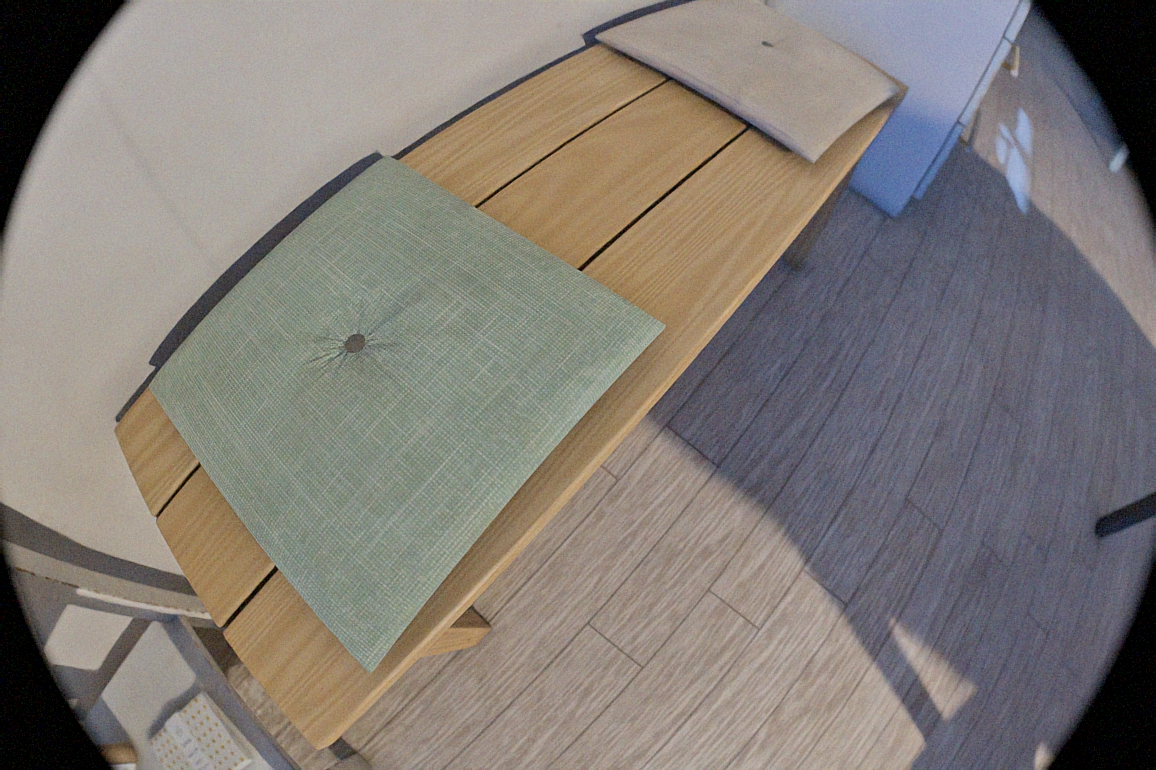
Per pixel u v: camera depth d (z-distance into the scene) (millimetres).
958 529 786
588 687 688
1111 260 1171
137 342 373
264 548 312
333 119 421
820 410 875
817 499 810
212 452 327
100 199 261
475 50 495
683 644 716
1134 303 1097
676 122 538
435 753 632
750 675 696
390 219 405
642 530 786
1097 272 1124
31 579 267
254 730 475
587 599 742
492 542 355
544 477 375
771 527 791
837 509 803
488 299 374
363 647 292
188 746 434
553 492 370
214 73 284
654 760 641
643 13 656
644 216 476
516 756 639
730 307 439
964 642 698
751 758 639
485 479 332
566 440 386
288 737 616
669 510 799
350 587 298
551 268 397
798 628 725
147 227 320
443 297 372
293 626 320
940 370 920
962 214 1127
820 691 681
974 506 804
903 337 946
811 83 522
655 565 765
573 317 377
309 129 407
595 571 759
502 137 517
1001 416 883
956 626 712
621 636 720
